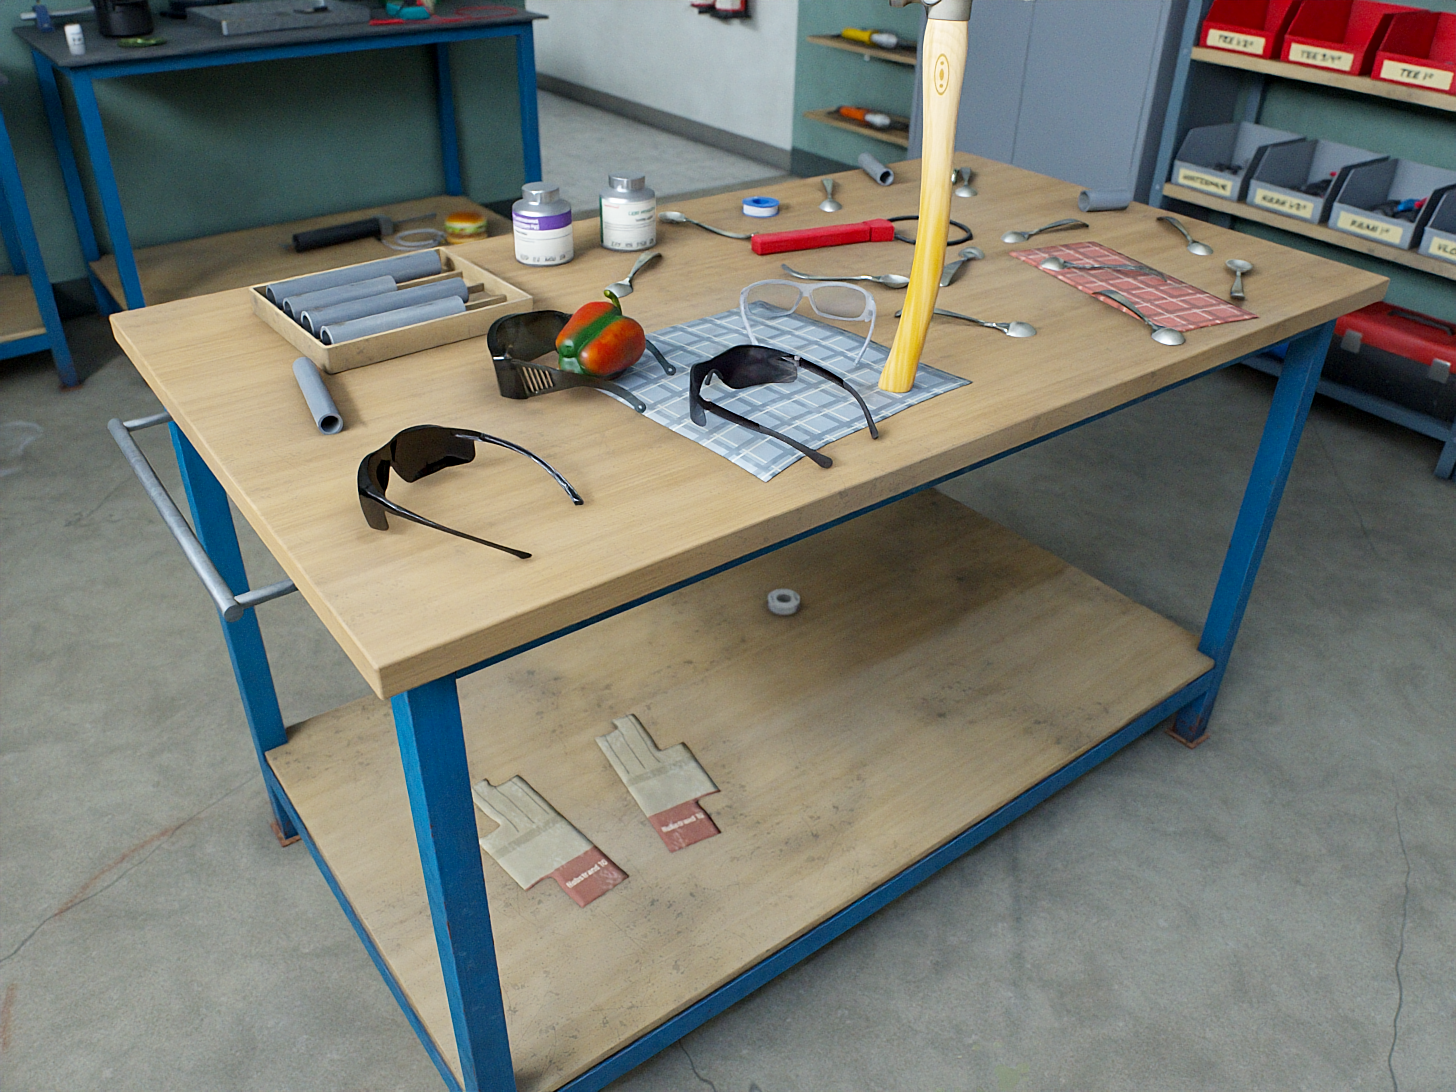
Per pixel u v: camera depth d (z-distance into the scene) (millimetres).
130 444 1083
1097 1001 1473
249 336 1206
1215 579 2327
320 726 1628
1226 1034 1431
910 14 4166
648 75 5600
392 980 1290
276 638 2091
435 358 1164
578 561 851
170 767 1798
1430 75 2479
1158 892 1629
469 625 780
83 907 1557
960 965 1519
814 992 1479
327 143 3653
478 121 3936
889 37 3964
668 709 1679
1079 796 1793
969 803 1528
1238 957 1533
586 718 1657
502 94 3944
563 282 1363
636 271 1380
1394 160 2845
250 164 3535
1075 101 3227
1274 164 2935
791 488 951
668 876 1411
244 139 3490
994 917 1588
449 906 944
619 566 846
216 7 3075
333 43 2911
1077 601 1936
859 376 1144
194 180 3453
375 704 1672
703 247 1487
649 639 1821
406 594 810
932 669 1772
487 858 1428
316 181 3686
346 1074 1361
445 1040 1209
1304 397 1556
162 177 3393
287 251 3413
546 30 6229
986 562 2034
